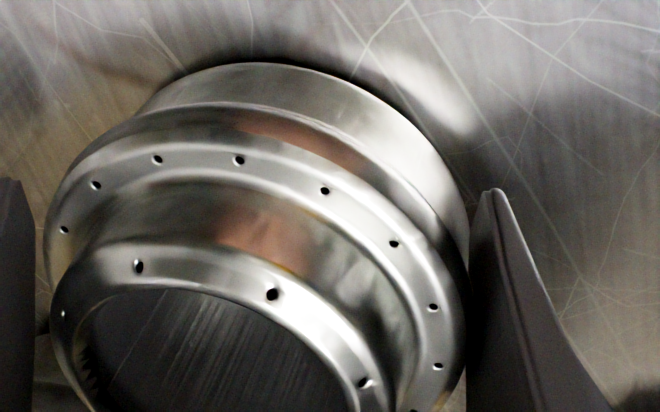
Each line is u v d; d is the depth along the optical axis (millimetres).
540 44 120
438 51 125
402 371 117
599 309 148
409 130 127
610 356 154
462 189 139
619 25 116
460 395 170
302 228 109
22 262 120
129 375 135
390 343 112
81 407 163
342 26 126
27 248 122
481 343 122
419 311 119
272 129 110
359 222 112
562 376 102
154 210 111
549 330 106
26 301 122
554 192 135
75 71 144
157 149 113
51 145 156
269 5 127
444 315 118
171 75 139
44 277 180
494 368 116
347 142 112
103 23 136
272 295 108
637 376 155
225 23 131
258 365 151
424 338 122
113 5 134
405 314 118
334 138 111
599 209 135
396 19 123
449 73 127
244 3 128
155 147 113
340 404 133
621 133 126
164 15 133
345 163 109
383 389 112
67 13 137
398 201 111
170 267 105
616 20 115
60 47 141
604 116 125
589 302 147
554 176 133
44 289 182
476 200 140
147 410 135
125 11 134
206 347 150
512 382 108
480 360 123
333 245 110
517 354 106
